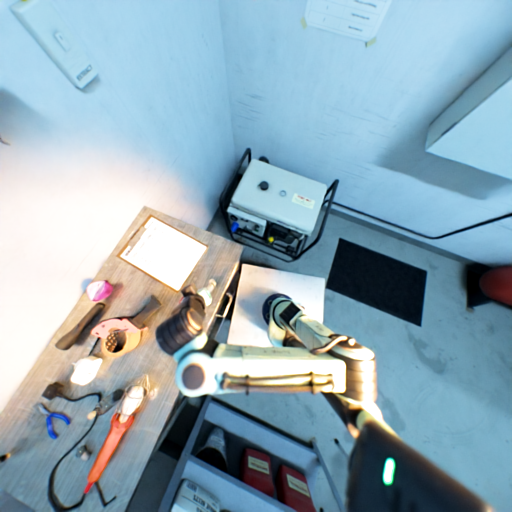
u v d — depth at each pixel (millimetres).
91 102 465
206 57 785
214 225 1666
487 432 1264
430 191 1120
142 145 654
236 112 1151
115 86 502
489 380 1361
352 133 990
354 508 125
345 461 1191
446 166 955
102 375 579
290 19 698
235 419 1142
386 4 584
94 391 565
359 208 1513
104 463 484
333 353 237
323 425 1245
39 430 533
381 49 676
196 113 863
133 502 831
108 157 558
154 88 613
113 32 453
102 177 564
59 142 436
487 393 1335
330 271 1569
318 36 709
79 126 461
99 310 616
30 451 518
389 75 730
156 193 815
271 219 1123
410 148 944
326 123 996
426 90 728
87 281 654
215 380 197
